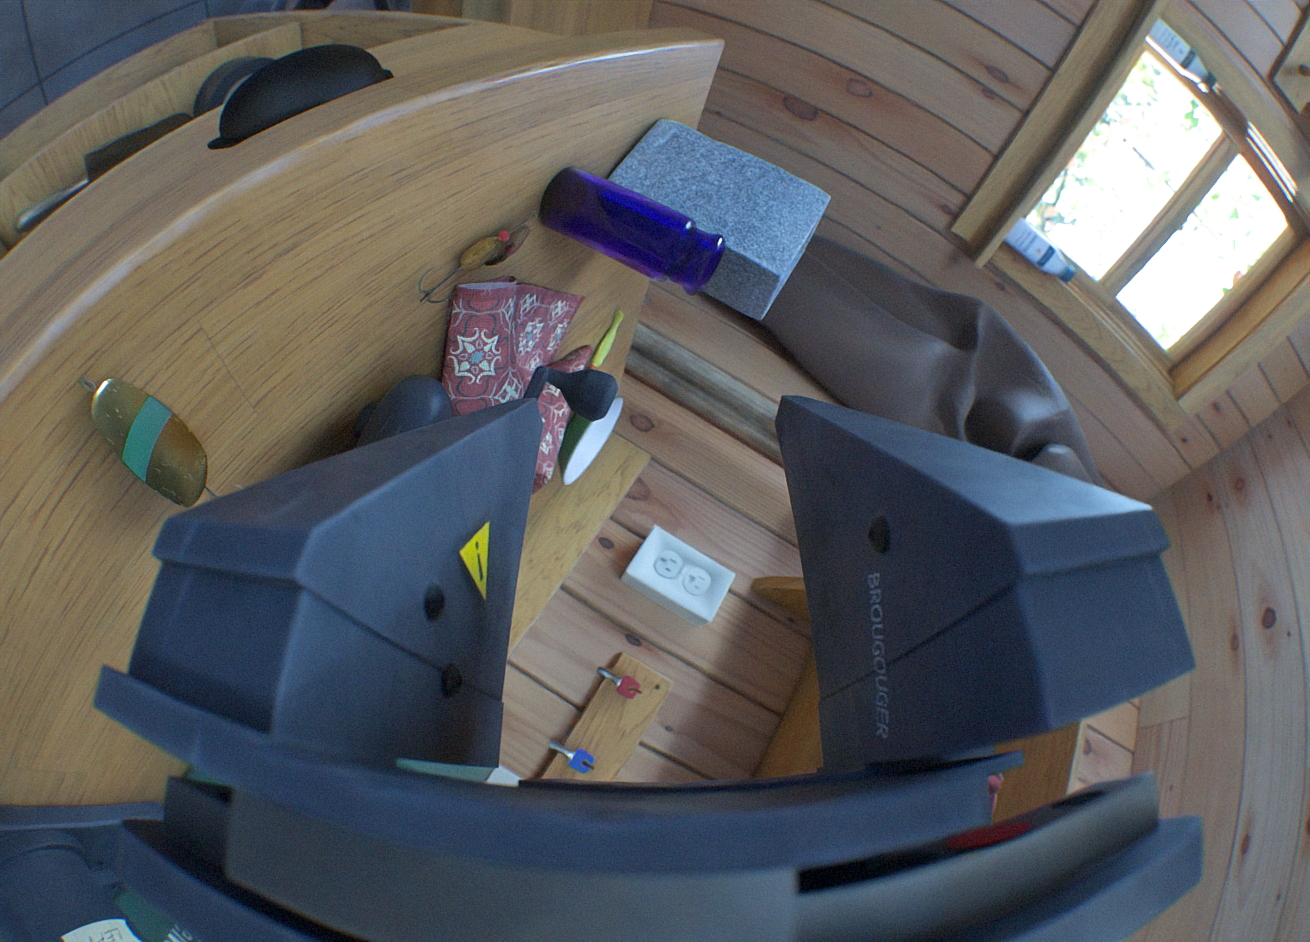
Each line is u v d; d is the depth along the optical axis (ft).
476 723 0.242
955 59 1.857
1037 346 2.860
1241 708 1.158
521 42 0.770
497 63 0.449
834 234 3.210
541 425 0.426
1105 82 1.301
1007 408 2.352
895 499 0.197
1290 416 1.442
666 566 1.810
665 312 2.720
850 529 0.249
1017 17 1.434
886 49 2.038
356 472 0.186
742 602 1.943
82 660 0.251
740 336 2.755
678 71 0.740
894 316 2.733
